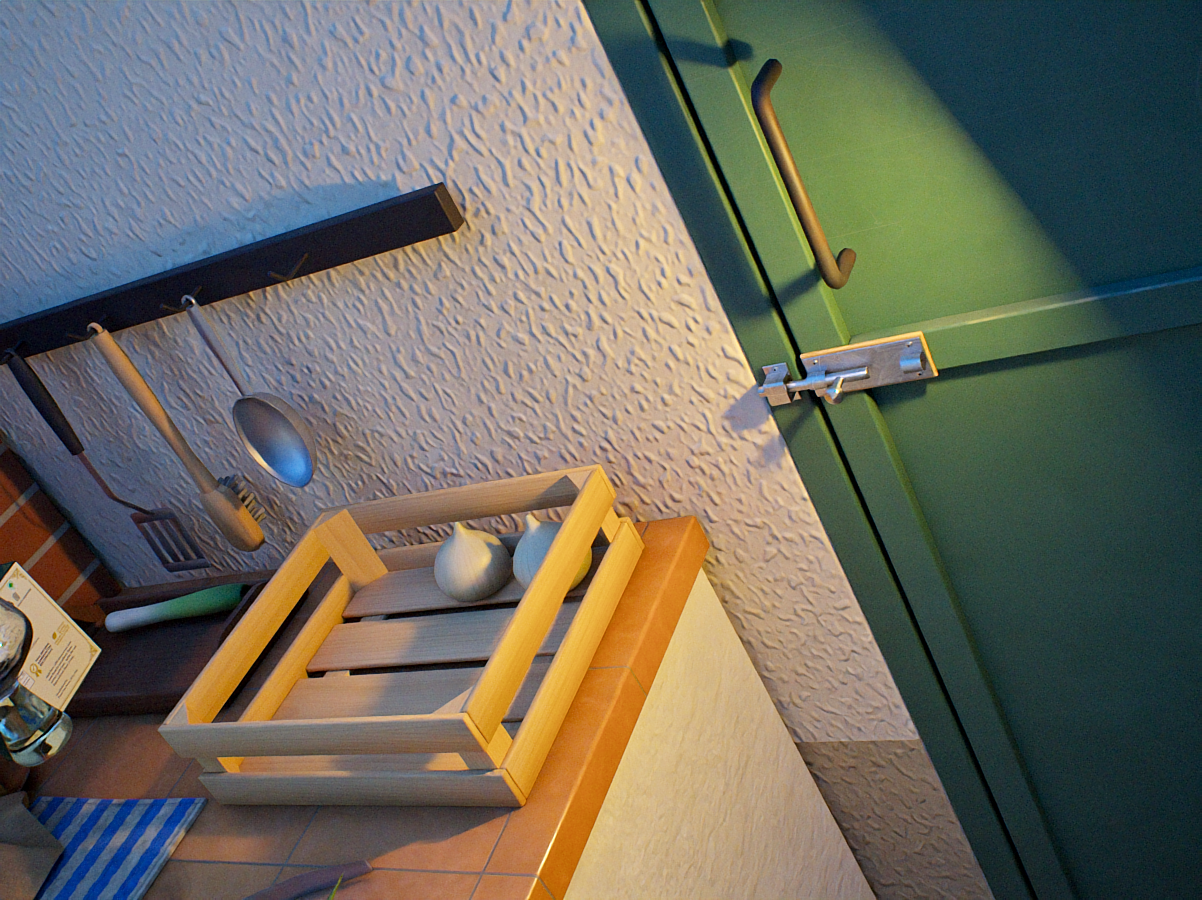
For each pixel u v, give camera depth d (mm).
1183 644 1149
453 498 1260
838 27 917
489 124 1049
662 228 1052
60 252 1329
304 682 1266
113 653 1515
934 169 957
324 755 1154
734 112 968
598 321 1135
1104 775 1286
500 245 1121
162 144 1188
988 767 1314
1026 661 1228
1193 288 927
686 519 1221
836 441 1139
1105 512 1092
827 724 1359
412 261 1168
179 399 1407
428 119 1067
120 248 1293
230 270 1214
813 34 927
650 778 1125
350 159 1121
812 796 1393
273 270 1194
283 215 1189
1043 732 1279
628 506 1263
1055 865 1372
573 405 1207
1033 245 967
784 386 1082
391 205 1098
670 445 1195
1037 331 993
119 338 1380
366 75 1062
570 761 1022
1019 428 1070
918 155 955
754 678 1319
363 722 1011
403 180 1115
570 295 1128
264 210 1193
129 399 1438
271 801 1146
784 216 1008
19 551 1554
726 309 1079
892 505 1148
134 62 1140
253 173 1170
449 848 1003
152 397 1336
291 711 1235
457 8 995
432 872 990
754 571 1257
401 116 1075
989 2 871
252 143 1149
